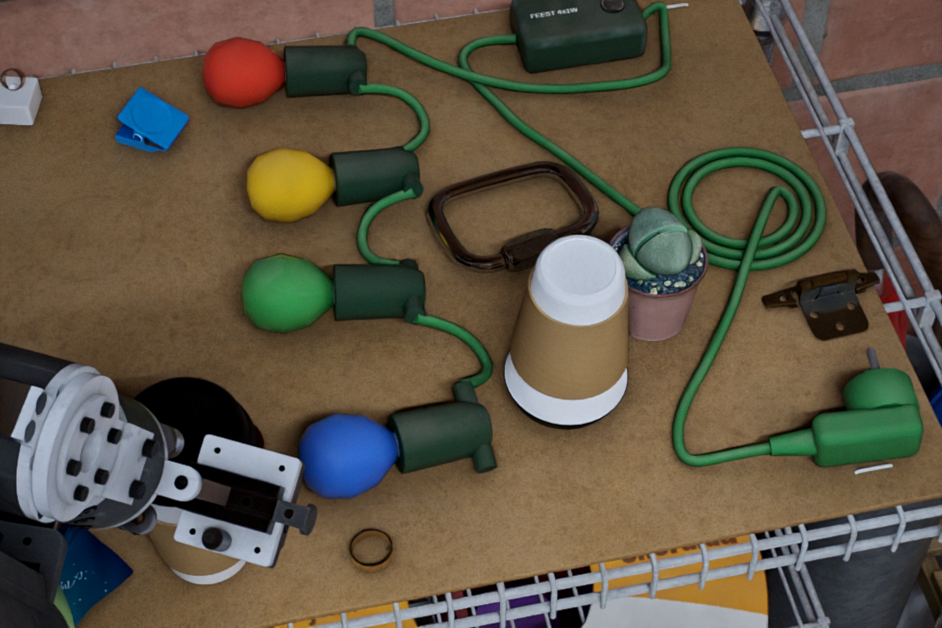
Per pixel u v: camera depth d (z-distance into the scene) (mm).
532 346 841
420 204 988
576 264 818
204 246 968
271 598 825
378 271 914
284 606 822
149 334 928
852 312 932
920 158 1347
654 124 1028
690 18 1088
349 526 850
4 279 954
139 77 1057
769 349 919
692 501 858
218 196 993
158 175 1004
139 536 847
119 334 928
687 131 1024
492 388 904
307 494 862
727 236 971
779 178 999
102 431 583
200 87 1051
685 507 856
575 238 827
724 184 997
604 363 843
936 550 1673
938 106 1302
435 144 1019
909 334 1544
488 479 868
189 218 982
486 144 1018
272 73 1017
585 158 1011
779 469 870
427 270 956
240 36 1099
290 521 671
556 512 855
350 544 837
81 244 970
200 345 923
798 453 860
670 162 1008
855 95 1272
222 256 964
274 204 951
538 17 1048
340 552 841
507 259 942
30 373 564
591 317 814
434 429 850
